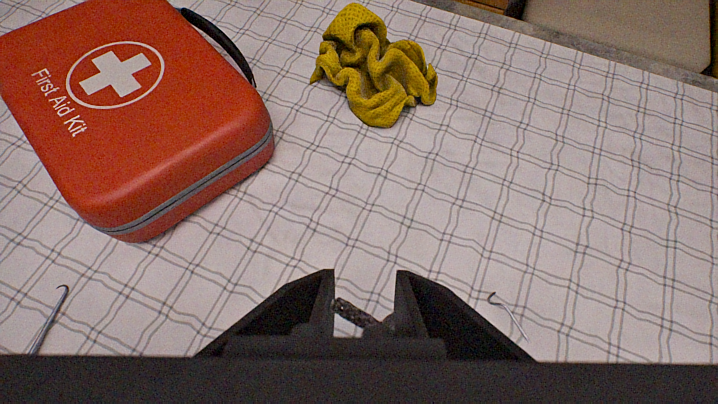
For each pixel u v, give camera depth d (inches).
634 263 14.87
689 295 14.36
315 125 17.41
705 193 16.39
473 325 3.26
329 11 20.91
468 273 14.37
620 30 31.37
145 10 15.87
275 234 14.97
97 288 13.83
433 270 14.50
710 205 16.13
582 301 14.14
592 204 15.91
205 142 12.98
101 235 14.74
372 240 14.98
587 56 19.93
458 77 19.00
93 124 13.06
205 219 15.17
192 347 13.03
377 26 17.73
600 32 31.36
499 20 21.04
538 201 15.97
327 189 15.94
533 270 14.62
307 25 20.36
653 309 14.08
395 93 16.95
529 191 16.18
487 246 14.97
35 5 20.44
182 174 12.90
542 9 32.37
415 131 17.40
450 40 20.17
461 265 14.48
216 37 16.35
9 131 16.77
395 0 21.49
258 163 15.42
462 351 3.48
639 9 32.47
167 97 13.74
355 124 17.47
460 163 16.71
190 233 14.89
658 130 17.86
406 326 3.12
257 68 18.87
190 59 14.66
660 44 30.83
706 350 13.48
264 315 3.30
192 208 14.50
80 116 13.20
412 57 17.63
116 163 12.37
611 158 17.07
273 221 15.22
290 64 19.06
